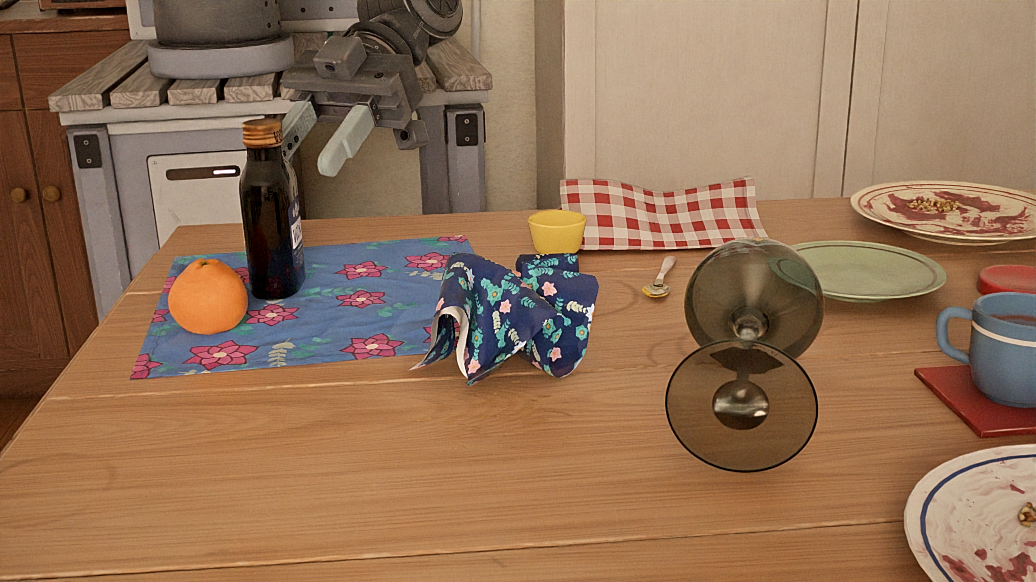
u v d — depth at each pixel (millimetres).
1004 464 539
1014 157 2226
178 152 1358
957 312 641
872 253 878
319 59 884
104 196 1342
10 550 513
